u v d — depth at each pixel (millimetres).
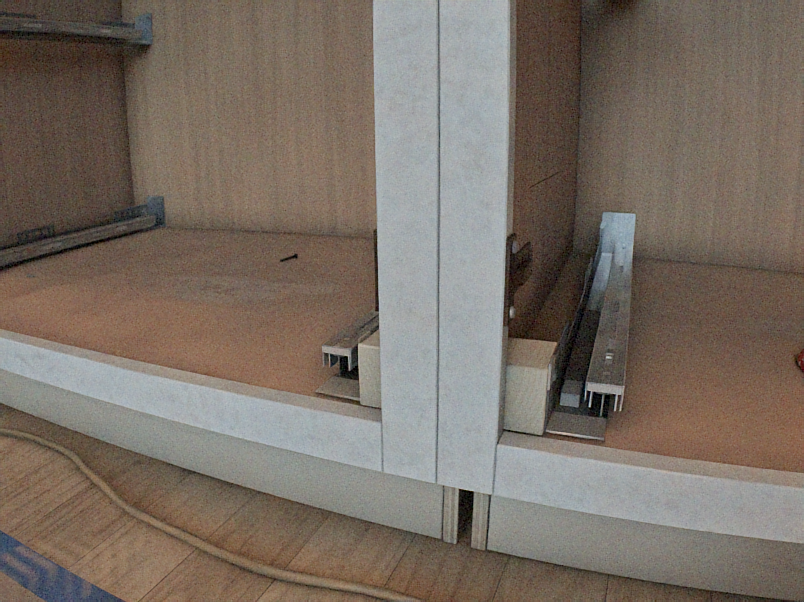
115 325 569
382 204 330
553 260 665
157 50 1064
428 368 349
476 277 321
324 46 934
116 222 1102
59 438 635
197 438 560
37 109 934
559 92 601
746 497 295
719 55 718
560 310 600
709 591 400
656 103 771
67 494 529
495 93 288
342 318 583
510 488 351
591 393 371
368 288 689
